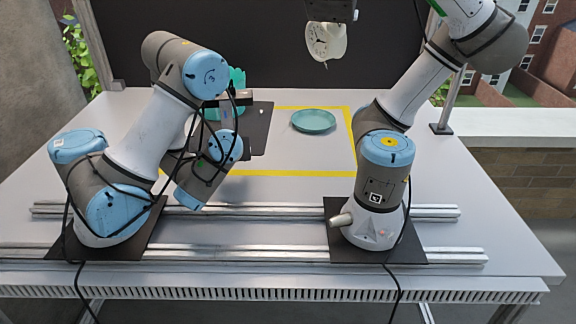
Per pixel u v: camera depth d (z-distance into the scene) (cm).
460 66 56.6
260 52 125.0
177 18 118.3
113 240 63.4
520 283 61.8
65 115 130.9
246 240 69.6
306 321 139.0
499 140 153.6
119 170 48.2
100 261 64.0
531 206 182.0
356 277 62.8
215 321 139.0
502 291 60.7
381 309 143.4
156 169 52.6
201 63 47.8
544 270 63.8
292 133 105.0
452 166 90.9
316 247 64.4
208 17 117.9
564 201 179.6
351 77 130.3
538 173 168.5
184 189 59.7
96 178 48.4
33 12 114.0
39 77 116.9
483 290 60.7
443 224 73.4
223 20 118.5
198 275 63.1
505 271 63.6
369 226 61.8
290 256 62.6
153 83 58.6
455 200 79.8
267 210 72.6
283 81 131.7
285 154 95.5
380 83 131.6
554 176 169.5
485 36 44.6
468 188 83.4
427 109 118.7
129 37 122.4
